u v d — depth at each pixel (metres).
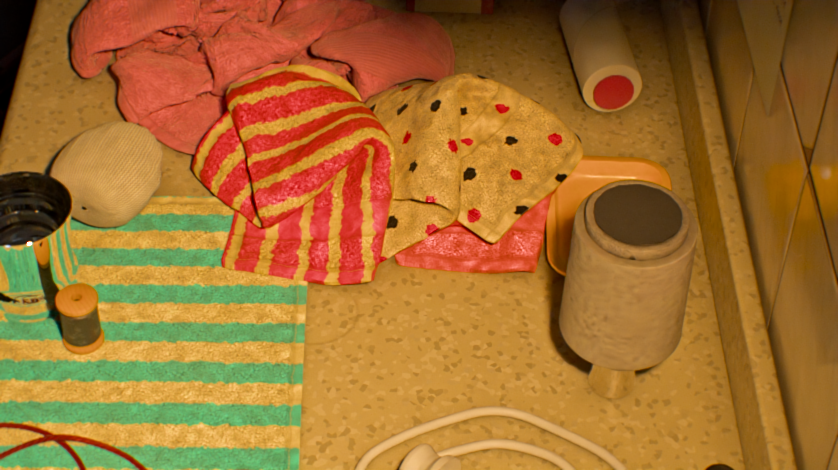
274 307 1.151
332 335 1.139
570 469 1.052
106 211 1.174
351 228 1.171
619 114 1.315
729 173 1.177
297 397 1.093
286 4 1.346
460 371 1.117
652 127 1.305
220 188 1.219
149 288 1.162
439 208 1.177
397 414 1.089
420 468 1.020
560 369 1.120
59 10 1.399
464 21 1.399
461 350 1.131
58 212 1.128
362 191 1.172
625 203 1.009
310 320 1.148
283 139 1.210
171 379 1.102
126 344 1.123
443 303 1.163
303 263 1.176
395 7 1.412
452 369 1.118
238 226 1.202
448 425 1.083
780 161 1.052
